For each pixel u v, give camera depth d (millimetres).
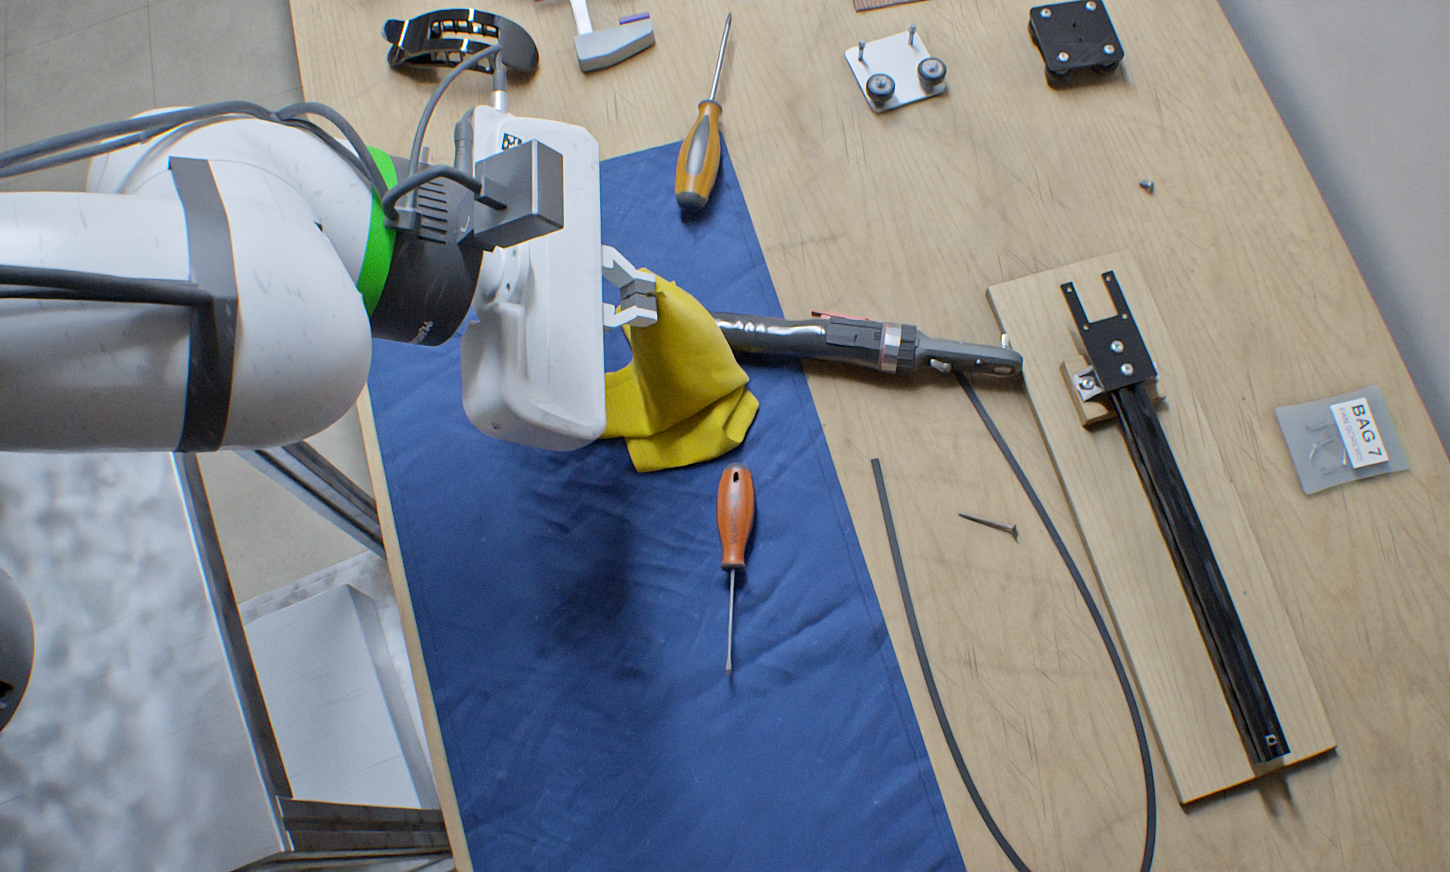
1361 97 845
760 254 895
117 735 769
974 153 921
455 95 948
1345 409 837
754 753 780
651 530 830
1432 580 808
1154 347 854
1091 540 810
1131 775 771
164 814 752
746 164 921
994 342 870
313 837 805
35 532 816
